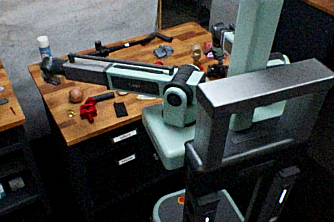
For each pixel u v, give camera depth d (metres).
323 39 2.795
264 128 1.195
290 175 1.272
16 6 1.959
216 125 0.939
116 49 1.897
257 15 0.902
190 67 1.171
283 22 3.099
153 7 2.524
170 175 2.179
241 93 0.925
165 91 1.138
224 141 1.002
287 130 1.187
